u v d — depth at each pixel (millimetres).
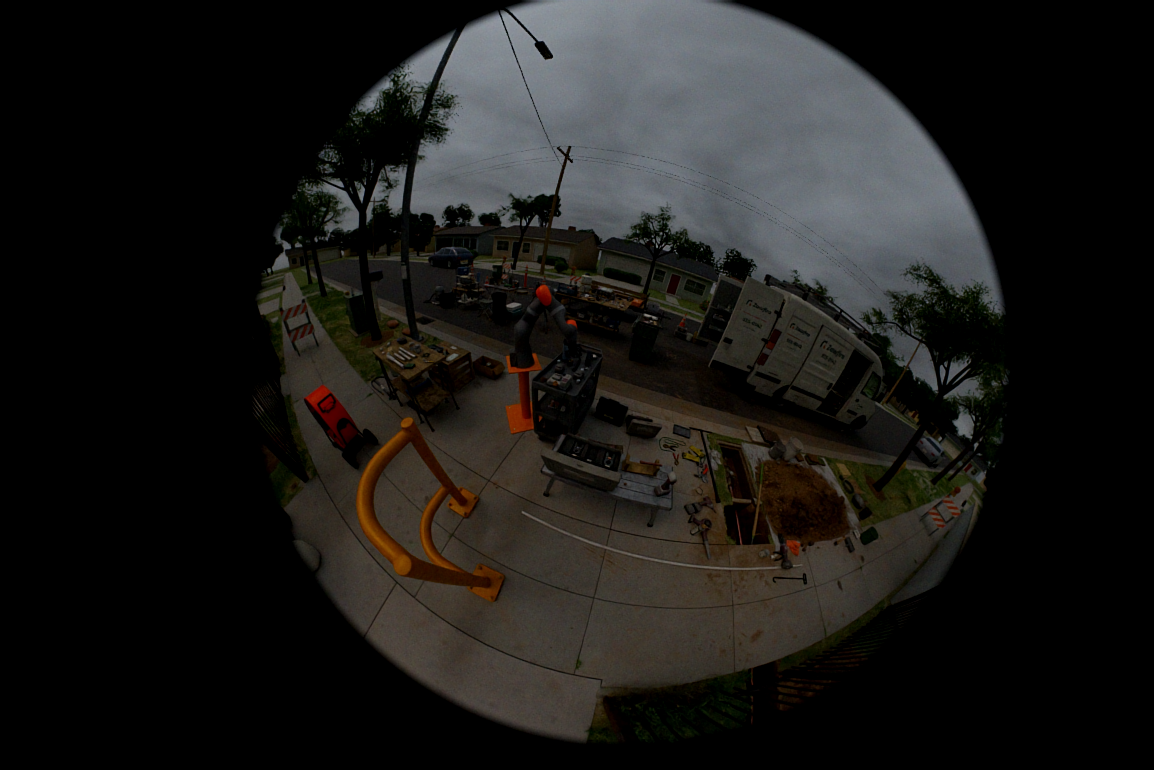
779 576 1036
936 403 1139
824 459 2779
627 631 677
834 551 1144
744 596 915
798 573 1020
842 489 2096
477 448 1637
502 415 2118
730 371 3817
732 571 1143
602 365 3816
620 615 782
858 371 3435
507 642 412
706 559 1255
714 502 1825
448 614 395
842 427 4285
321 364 1053
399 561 212
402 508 801
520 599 712
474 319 4075
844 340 2953
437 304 4205
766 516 1687
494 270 4546
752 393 4533
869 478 2343
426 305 4056
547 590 835
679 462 2254
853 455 3058
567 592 863
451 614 406
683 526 1541
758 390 3857
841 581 773
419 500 945
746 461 2469
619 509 1592
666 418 2931
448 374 2021
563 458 1030
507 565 891
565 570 1007
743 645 517
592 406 2746
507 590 733
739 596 921
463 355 2133
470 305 4774
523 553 1017
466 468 1412
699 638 628
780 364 3487
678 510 1690
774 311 3103
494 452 1684
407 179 1150
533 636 510
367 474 356
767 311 3133
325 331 1489
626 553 1223
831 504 1569
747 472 2333
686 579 1085
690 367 4838
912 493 1759
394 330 2645
